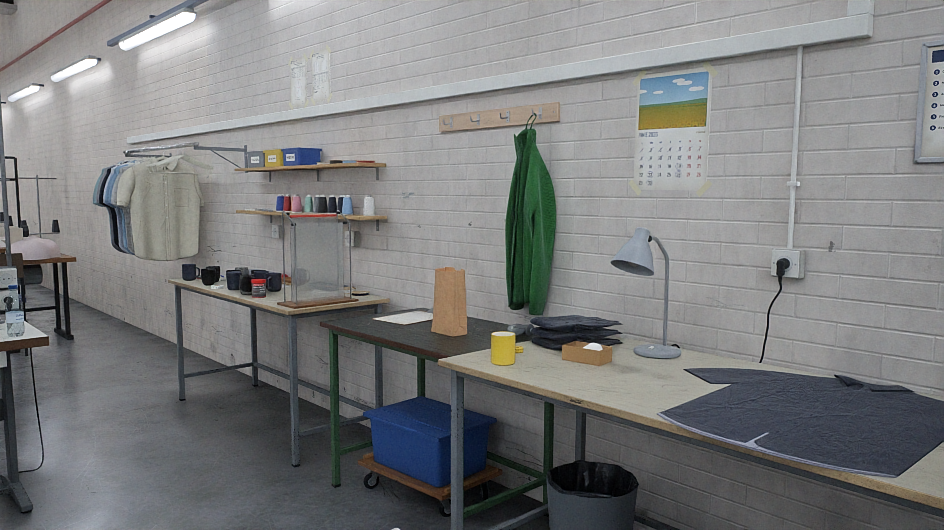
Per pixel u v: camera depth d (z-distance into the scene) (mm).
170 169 5259
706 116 2430
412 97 3547
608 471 2615
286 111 4497
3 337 2943
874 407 1816
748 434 1610
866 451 1507
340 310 3628
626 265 2352
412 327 3087
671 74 2517
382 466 3193
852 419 1719
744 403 1846
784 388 1988
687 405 1832
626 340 2642
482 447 3126
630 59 2593
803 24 2138
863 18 2014
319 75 4249
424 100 3498
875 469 1410
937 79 1921
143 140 6486
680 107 2500
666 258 2414
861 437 1593
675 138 2523
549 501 2480
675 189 2537
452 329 2889
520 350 2429
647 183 2621
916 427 1663
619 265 2347
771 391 1958
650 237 2322
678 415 1747
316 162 4054
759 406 1820
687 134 2487
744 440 1570
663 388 1998
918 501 1316
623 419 1838
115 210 5544
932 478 1375
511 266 2920
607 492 2605
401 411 3243
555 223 2951
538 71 2923
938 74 1919
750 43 2260
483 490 3117
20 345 2907
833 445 1542
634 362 2302
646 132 2609
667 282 2426
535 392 2020
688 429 1650
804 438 1584
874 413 1766
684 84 2482
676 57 2456
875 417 1735
